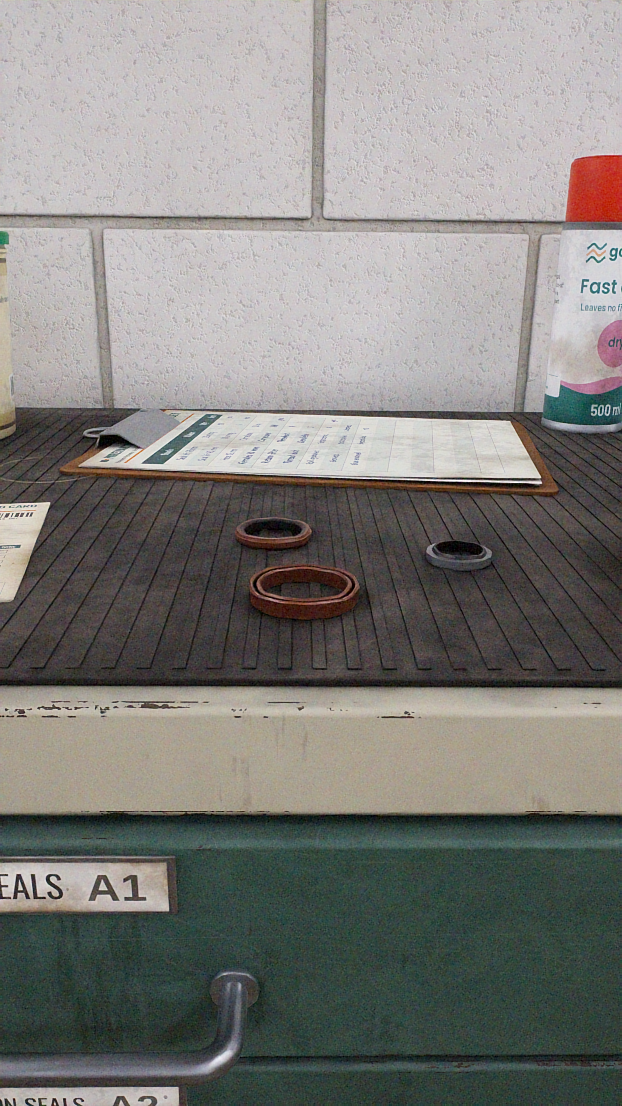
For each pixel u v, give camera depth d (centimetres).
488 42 74.2
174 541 44.1
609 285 67.3
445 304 81.4
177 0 72.8
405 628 34.4
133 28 73.4
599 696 30.1
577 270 68.0
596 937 31.9
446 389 84.1
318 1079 34.0
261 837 30.5
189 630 33.8
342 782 30.2
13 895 30.6
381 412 79.4
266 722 29.3
